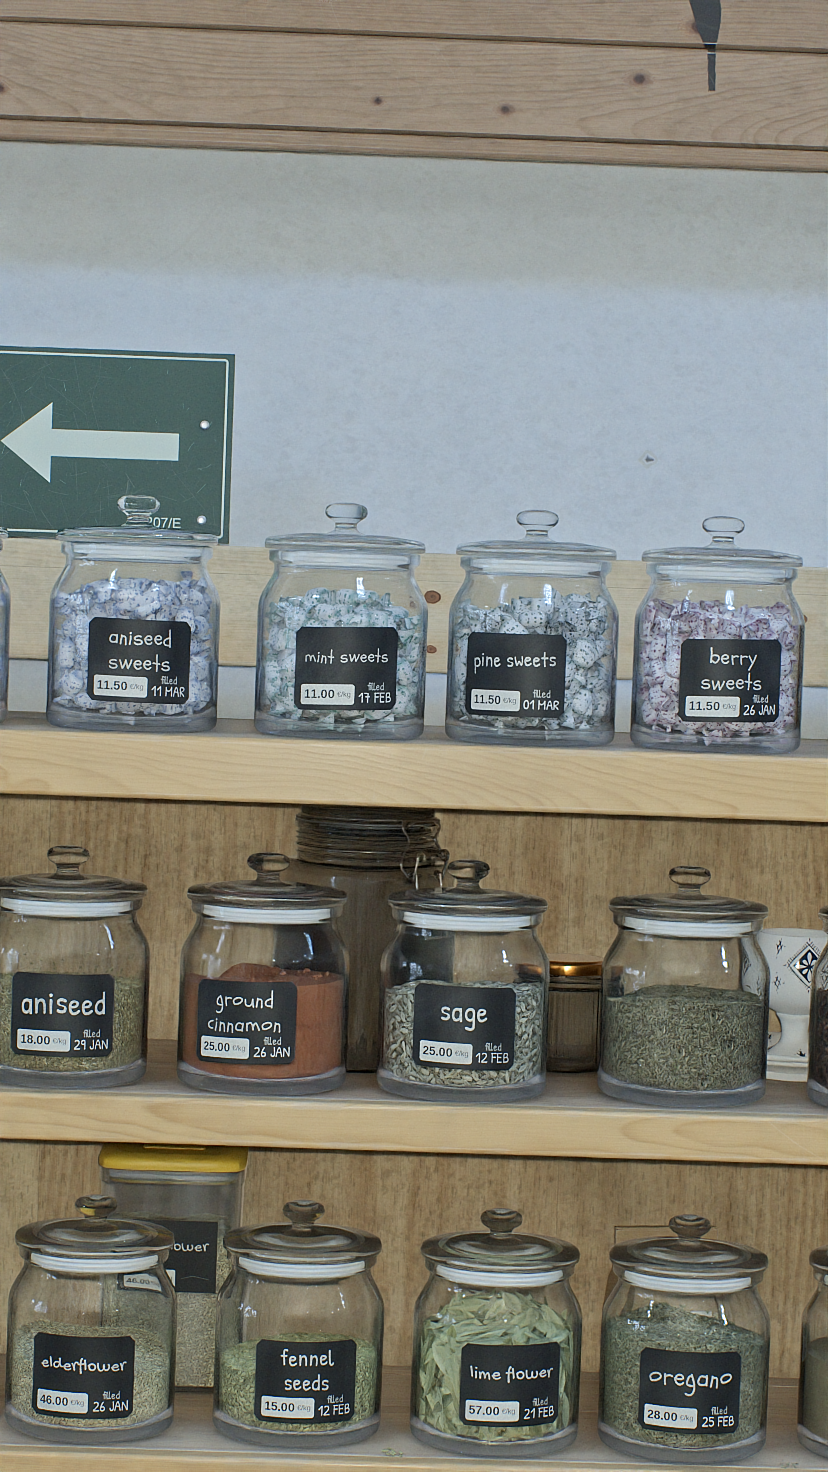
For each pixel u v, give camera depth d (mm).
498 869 2687
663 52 2570
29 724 2467
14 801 2676
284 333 2694
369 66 2566
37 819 2677
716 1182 2702
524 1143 2395
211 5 2561
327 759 2379
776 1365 2710
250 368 2694
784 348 2702
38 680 2703
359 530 2702
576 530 2706
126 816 2679
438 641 2580
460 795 2383
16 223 2685
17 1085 2420
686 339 2700
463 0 2565
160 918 2683
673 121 2573
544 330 2698
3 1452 2399
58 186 2685
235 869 2682
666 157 2570
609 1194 2701
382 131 2570
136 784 2378
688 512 2707
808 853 2691
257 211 2689
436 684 2709
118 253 2688
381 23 2564
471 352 2697
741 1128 2398
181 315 2691
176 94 2564
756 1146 2399
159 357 2587
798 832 2690
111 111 2564
